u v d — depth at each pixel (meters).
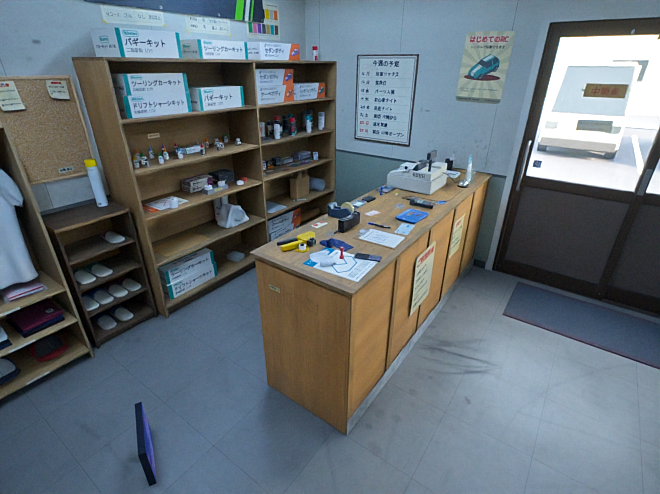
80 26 2.186
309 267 1.681
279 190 4.014
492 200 3.223
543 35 2.601
